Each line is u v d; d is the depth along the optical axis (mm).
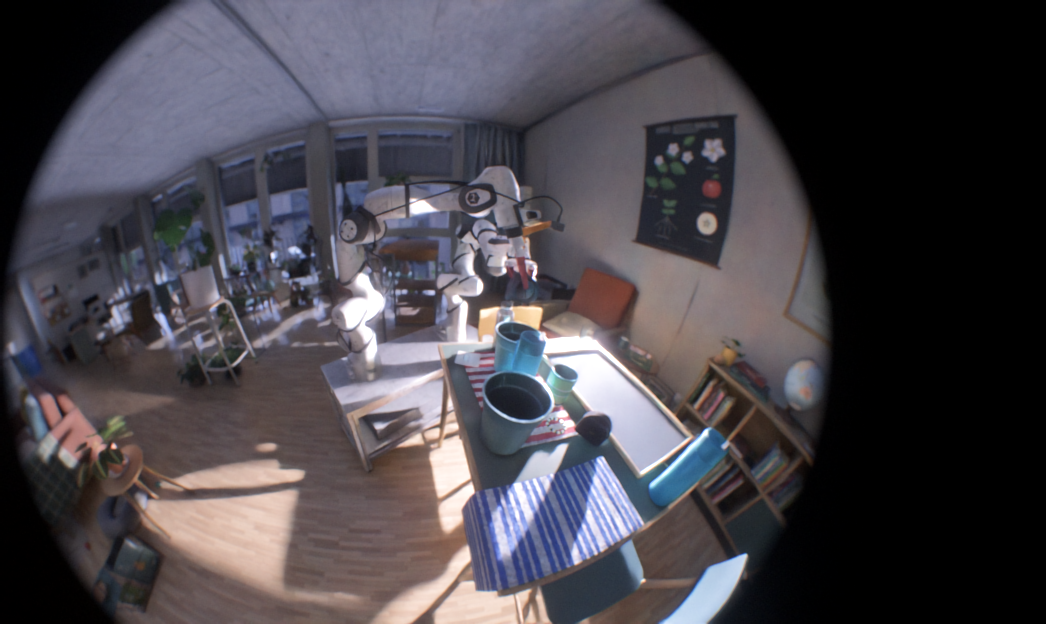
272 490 921
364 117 2418
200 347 2201
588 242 1958
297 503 886
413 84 1637
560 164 2068
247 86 1053
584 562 223
